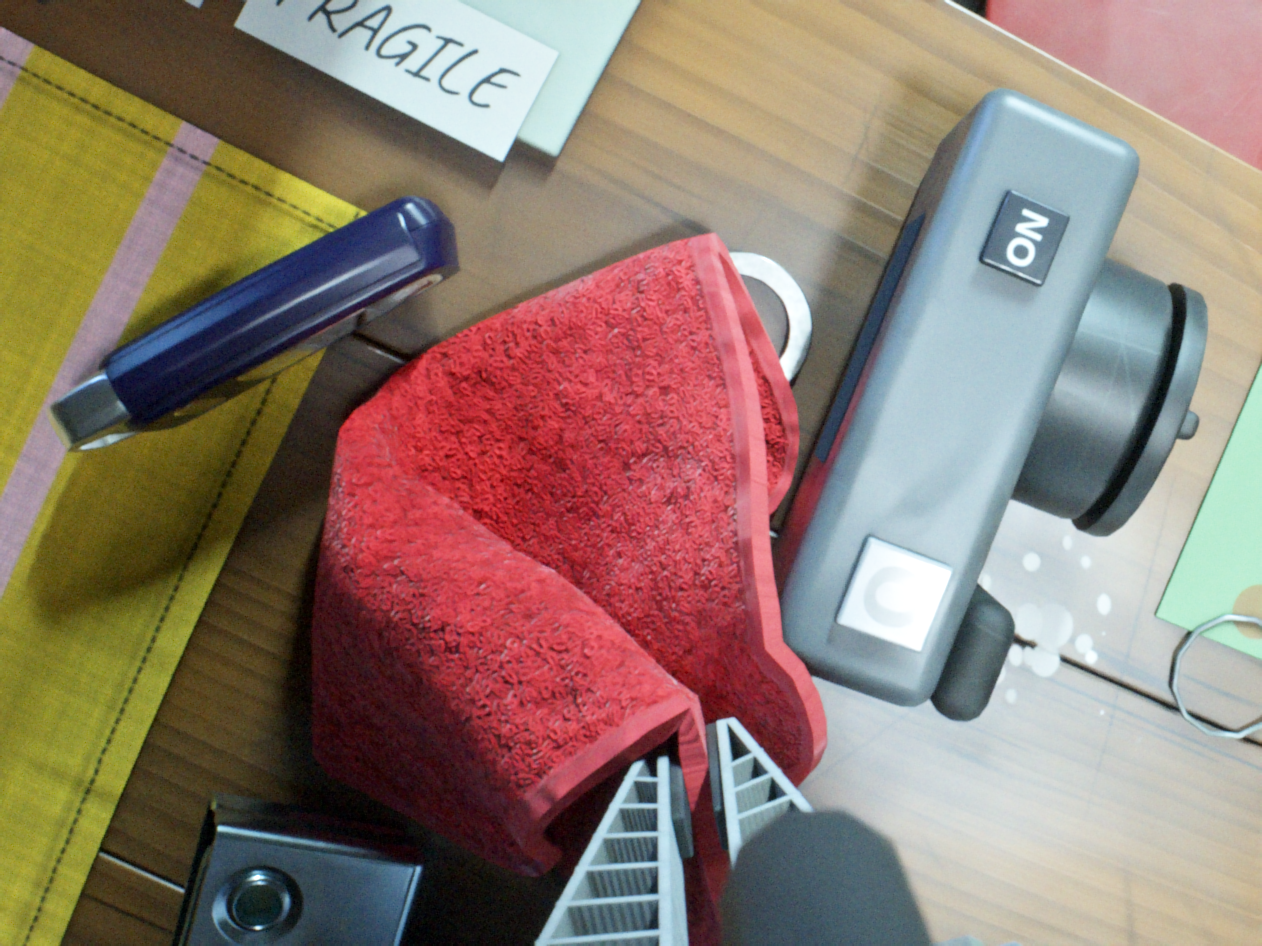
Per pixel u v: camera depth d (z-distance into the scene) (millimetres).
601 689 240
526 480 292
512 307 302
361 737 282
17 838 271
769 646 252
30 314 273
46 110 274
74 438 248
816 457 299
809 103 320
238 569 286
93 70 278
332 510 262
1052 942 334
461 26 295
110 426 250
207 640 284
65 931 274
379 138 295
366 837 276
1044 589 334
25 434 273
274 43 284
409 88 292
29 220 273
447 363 287
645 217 310
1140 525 340
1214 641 345
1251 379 347
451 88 294
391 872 274
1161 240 341
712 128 314
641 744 234
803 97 319
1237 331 347
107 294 278
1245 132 750
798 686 254
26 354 273
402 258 266
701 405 278
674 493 275
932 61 327
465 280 300
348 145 293
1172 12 739
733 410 274
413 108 292
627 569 276
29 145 273
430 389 286
